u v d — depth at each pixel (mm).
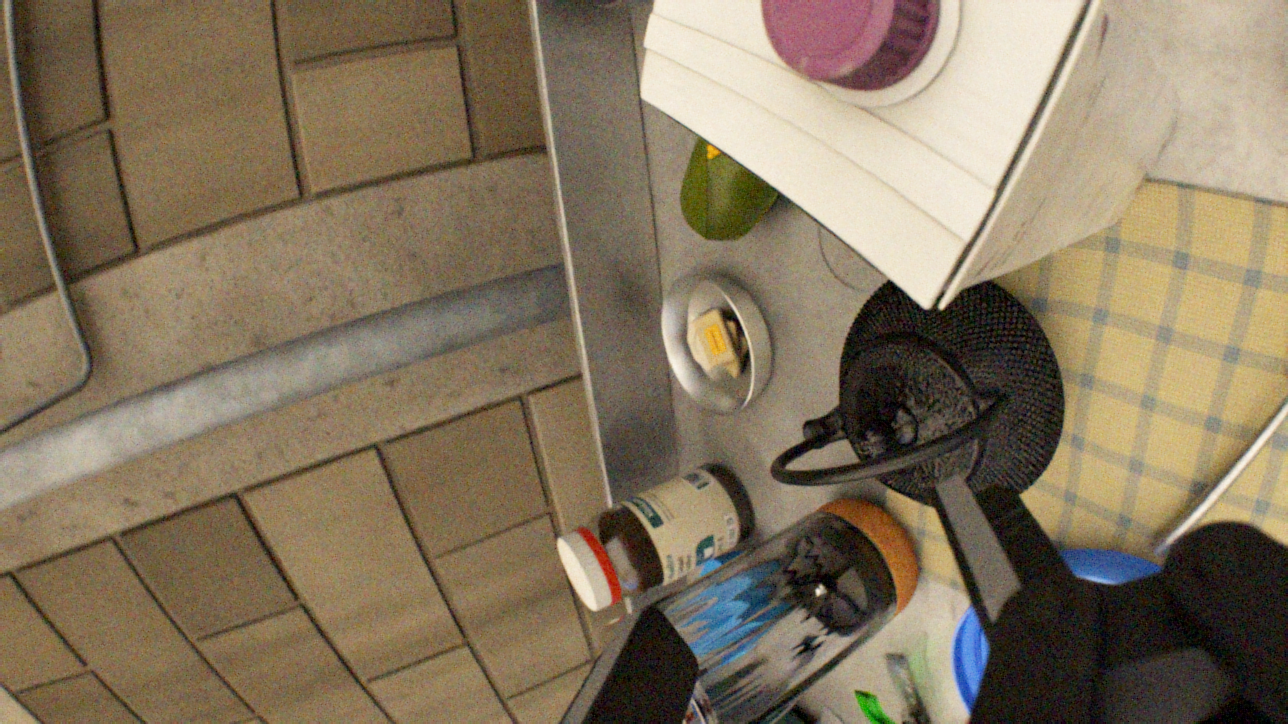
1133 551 175
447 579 705
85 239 346
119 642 444
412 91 493
